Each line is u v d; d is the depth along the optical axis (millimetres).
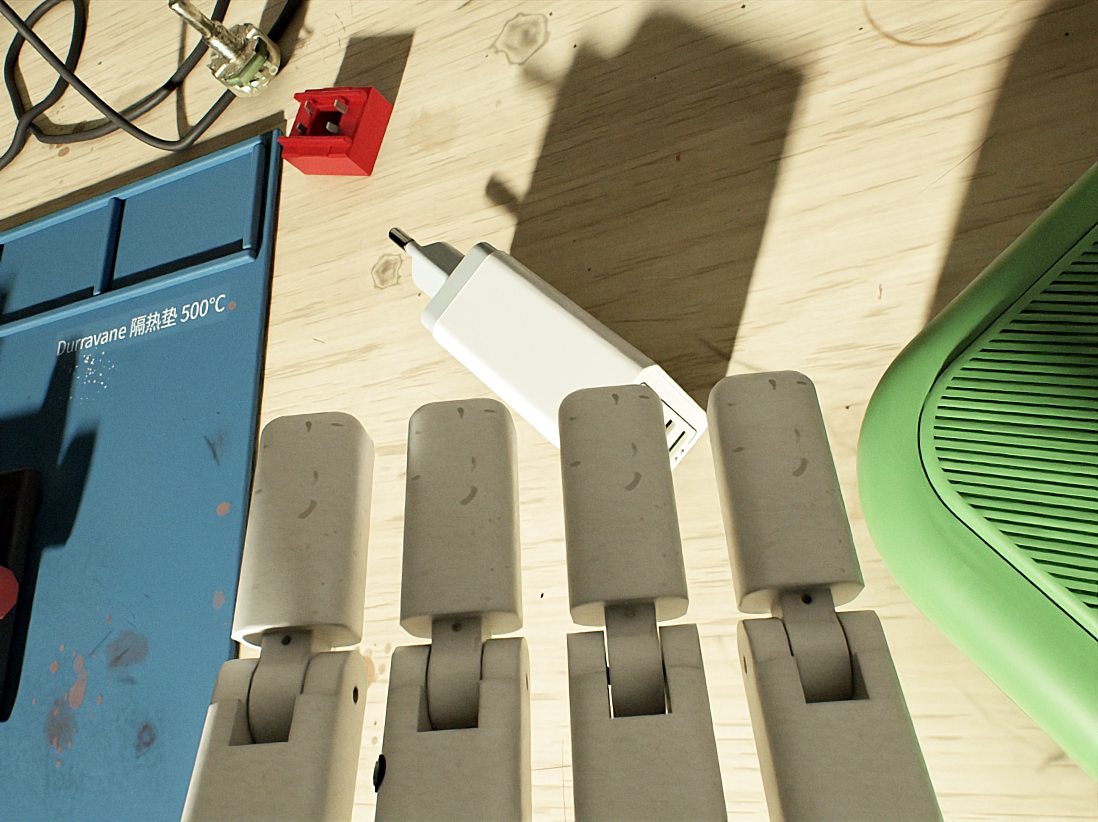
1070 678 107
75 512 275
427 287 192
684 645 87
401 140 263
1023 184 177
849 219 192
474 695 87
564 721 187
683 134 218
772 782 80
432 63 267
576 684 85
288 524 97
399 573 217
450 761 80
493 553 93
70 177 341
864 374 180
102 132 335
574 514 95
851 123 198
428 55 269
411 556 94
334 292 257
